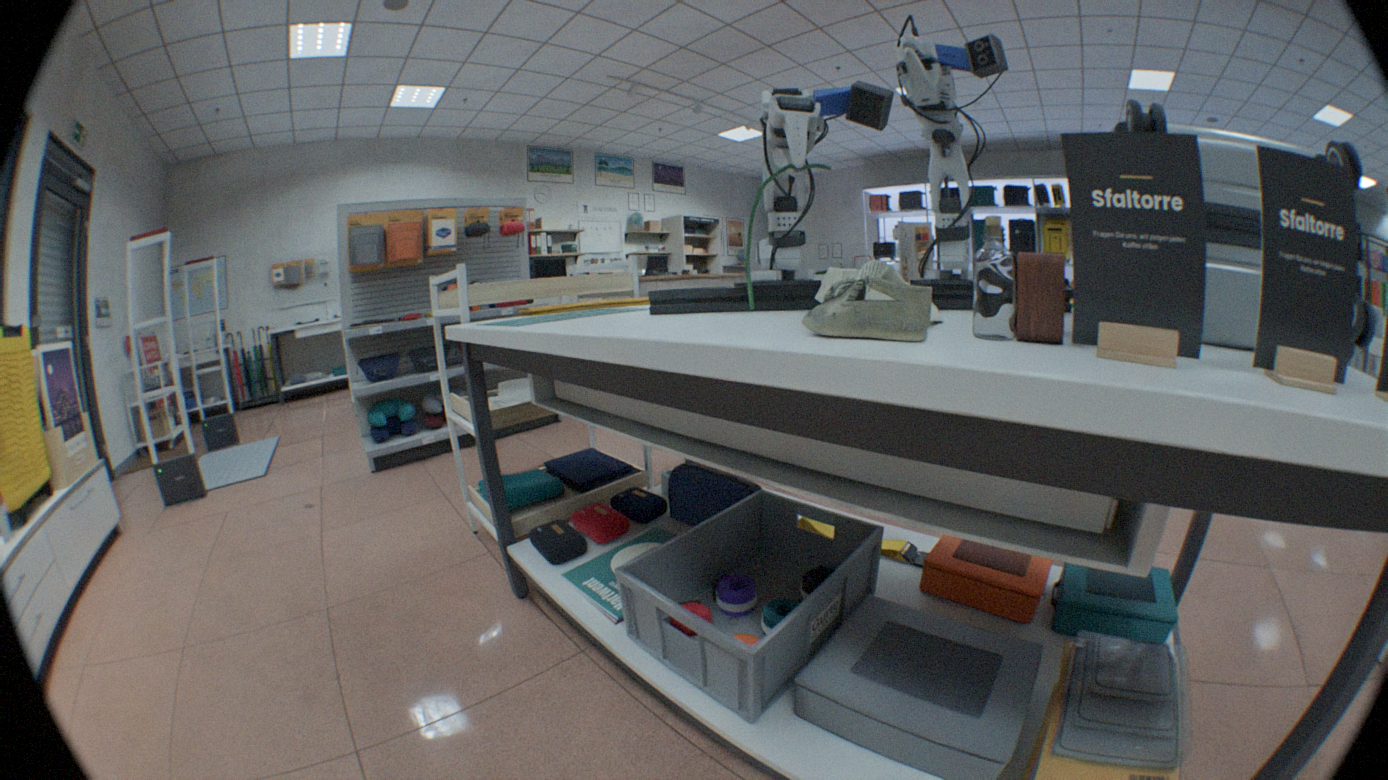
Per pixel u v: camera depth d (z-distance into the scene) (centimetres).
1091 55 264.0
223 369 216.0
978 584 71.9
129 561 64.5
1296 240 9.8
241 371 350.4
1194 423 13.9
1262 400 10.8
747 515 95.5
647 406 60.2
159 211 217.7
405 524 147.1
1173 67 209.7
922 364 25.2
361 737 54.6
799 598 76.6
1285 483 10.5
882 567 92.2
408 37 255.6
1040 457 23.9
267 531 124.1
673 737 69.0
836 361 29.3
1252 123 200.6
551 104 478.3
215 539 106.9
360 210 195.7
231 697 46.1
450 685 76.2
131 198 145.6
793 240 65.0
